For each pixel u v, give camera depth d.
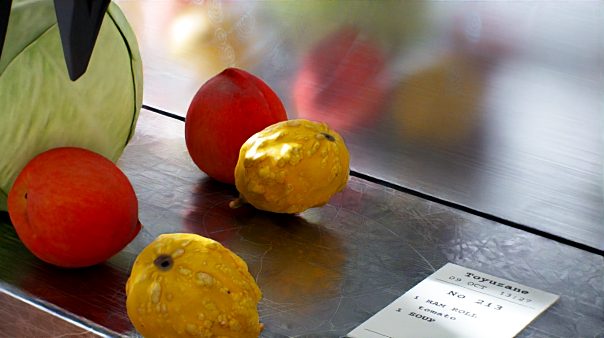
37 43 0.922
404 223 1.006
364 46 1.050
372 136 1.067
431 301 0.899
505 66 0.985
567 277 0.939
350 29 1.054
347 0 1.048
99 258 0.907
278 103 1.043
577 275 0.943
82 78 0.927
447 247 0.974
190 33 1.146
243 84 1.031
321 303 0.893
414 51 1.026
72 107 0.925
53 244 0.888
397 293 0.909
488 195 1.020
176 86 1.170
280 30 1.092
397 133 1.053
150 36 1.173
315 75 1.084
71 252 0.892
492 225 1.009
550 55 0.962
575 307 0.901
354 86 1.065
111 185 0.896
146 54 1.181
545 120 0.977
